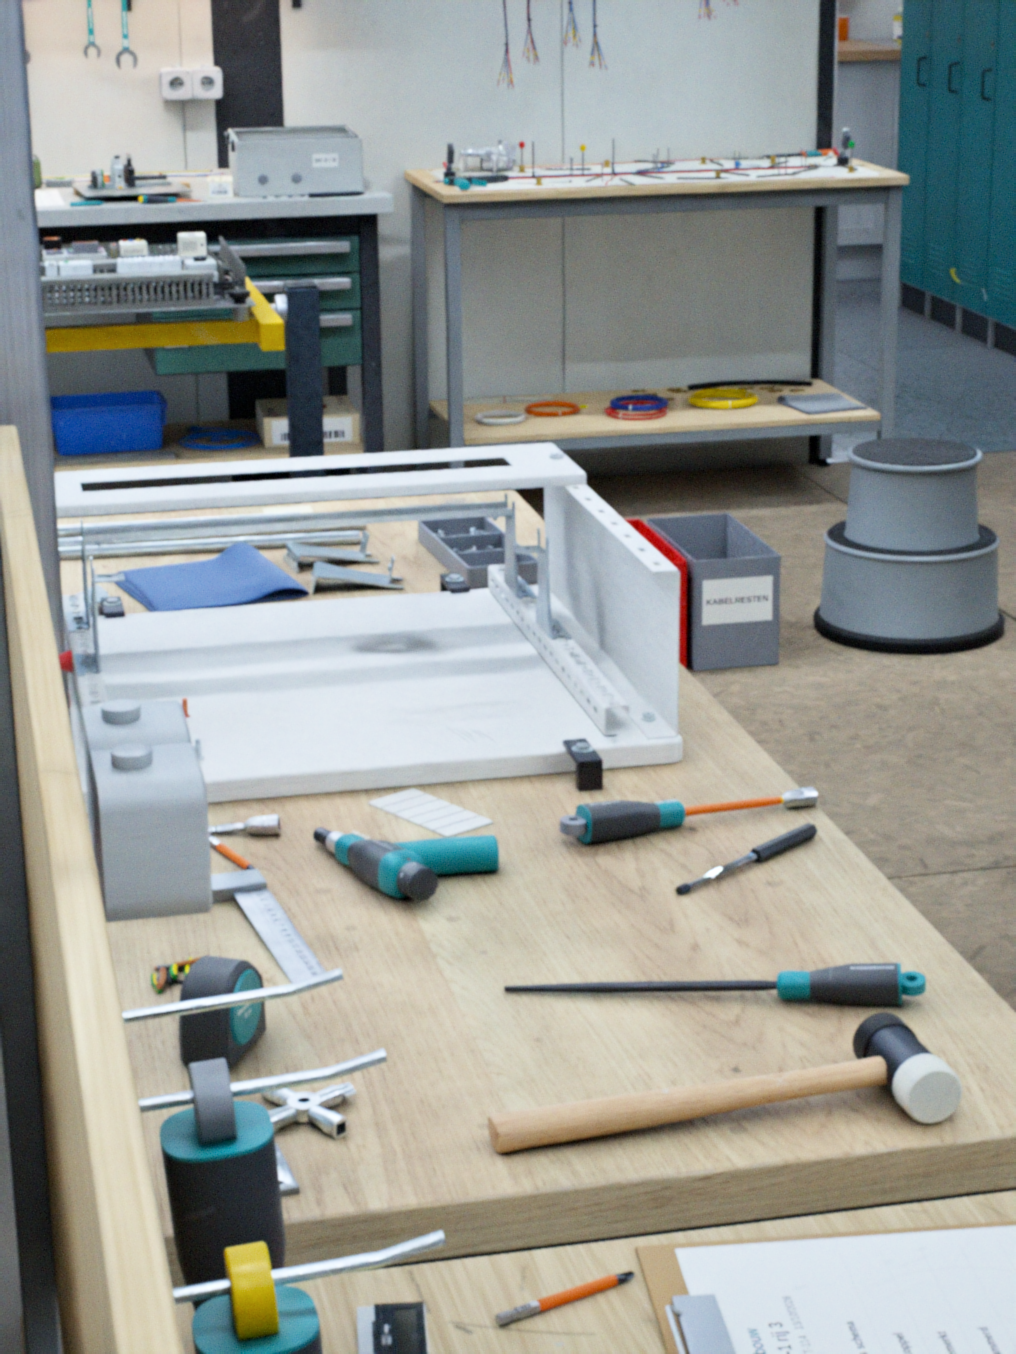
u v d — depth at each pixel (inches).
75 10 255.59
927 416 309.56
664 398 266.19
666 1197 62.96
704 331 279.29
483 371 275.34
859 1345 53.82
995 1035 69.97
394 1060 68.97
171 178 255.42
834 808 182.81
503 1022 71.13
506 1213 62.13
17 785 48.90
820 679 211.42
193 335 176.54
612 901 79.28
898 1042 66.33
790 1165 63.45
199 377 269.01
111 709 55.55
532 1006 72.10
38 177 247.76
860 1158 63.82
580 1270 57.09
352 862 81.13
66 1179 32.40
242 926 77.77
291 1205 61.60
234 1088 28.10
